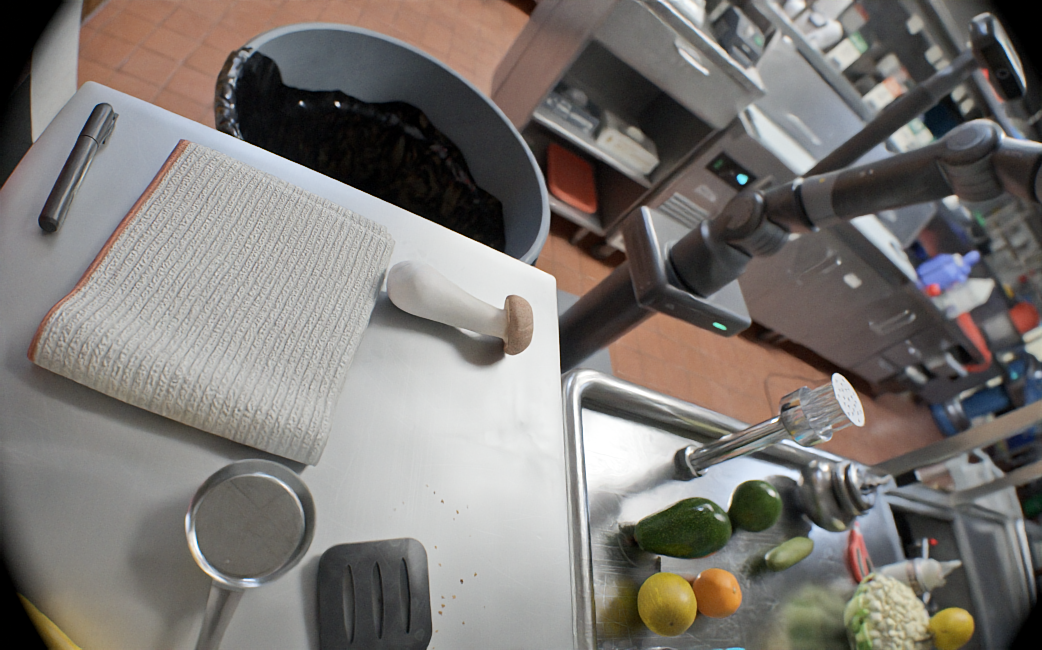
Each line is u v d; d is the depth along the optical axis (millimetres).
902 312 2796
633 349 2290
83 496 264
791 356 3277
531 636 386
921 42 4178
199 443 318
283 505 327
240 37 1805
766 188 1976
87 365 276
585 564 490
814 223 904
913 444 4019
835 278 2437
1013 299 3983
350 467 371
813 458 876
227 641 274
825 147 2059
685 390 2369
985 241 2647
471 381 473
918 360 3280
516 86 2020
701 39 1526
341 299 413
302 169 476
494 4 3279
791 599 709
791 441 845
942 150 680
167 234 352
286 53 779
